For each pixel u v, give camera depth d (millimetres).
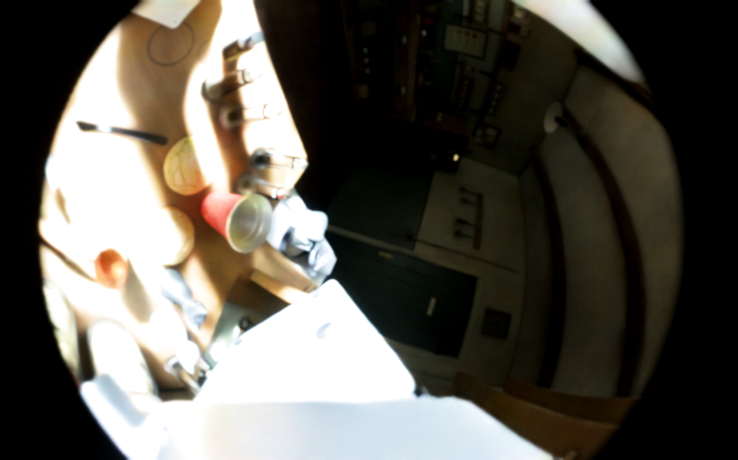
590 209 807
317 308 64
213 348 308
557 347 778
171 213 168
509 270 1722
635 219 309
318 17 918
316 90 1456
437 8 826
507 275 1701
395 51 1181
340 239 2083
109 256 82
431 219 2099
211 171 213
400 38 1047
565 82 804
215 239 266
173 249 177
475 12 699
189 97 135
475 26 911
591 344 477
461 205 2154
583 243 862
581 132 756
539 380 737
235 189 281
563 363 652
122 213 99
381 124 2629
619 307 347
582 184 914
